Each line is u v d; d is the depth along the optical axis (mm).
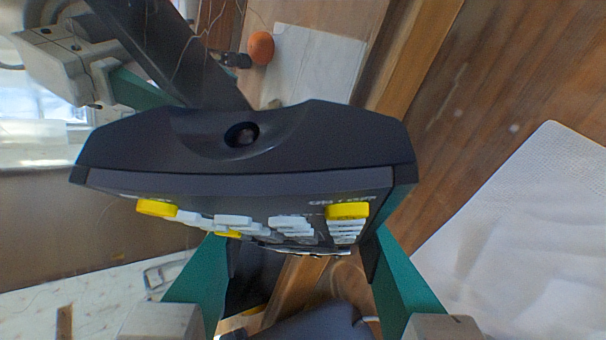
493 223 224
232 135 59
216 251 102
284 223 56
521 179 207
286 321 335
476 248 235
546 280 199
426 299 88
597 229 177
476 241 235
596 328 180
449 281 256
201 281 90
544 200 197
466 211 239
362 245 130
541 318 203
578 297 186
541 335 204
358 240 109
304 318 335
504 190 216
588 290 182
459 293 249
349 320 337
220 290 105
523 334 213
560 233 191
